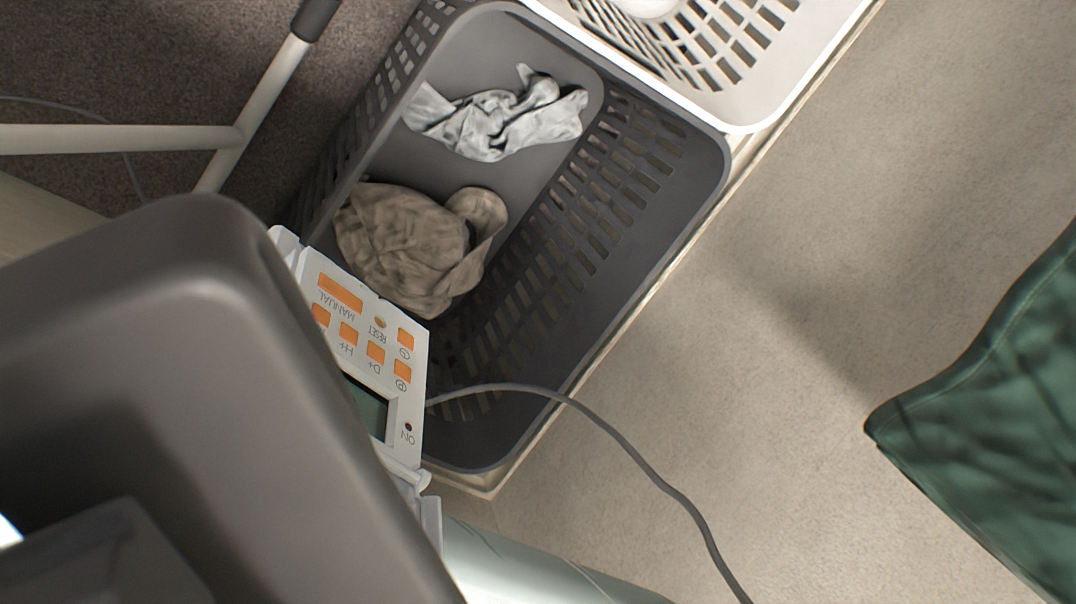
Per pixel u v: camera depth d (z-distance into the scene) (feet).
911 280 2.682
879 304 2.734
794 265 3.070
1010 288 2.157
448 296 3.917
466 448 3.716
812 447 2.704
